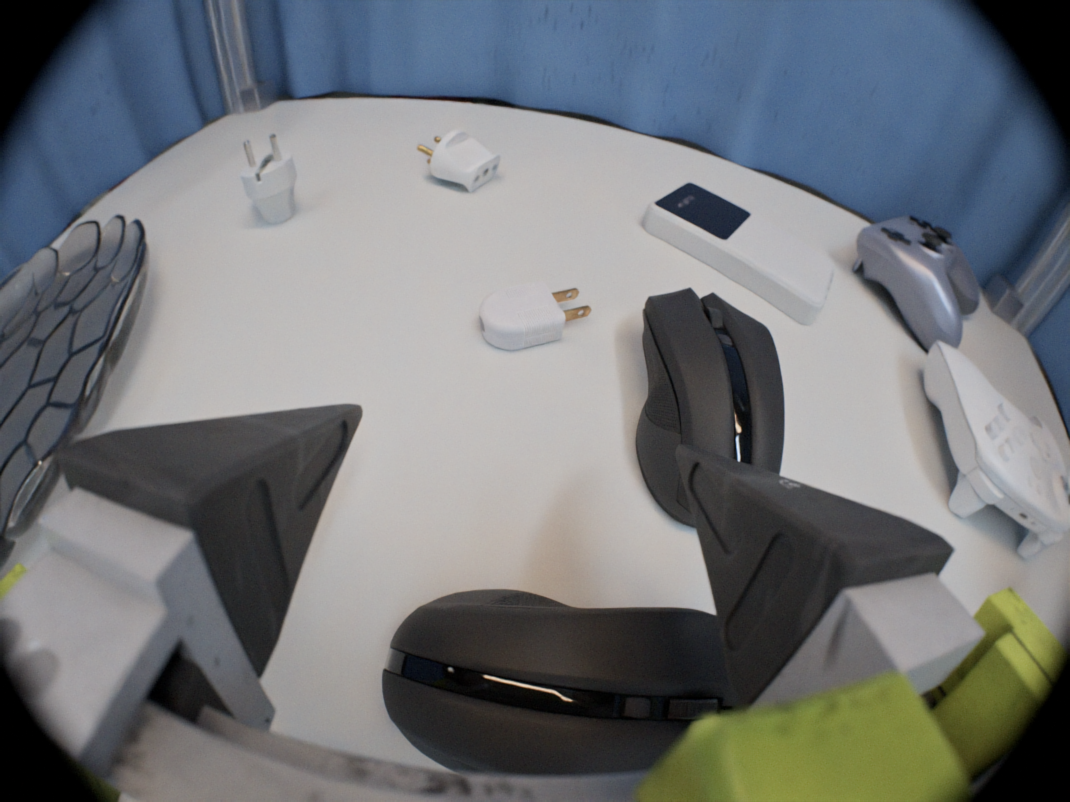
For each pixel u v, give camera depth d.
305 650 0.111
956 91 0.194
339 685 0.106
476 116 0.369
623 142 0.350
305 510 0.065
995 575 0.128
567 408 0.173
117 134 0.284
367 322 0.194
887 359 0.212
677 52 0.301
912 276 0.209
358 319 0.194
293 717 0.097
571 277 0.222
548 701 0.082
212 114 0.421
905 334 0.231
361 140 0.328
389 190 0.269
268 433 0.058
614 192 0.285
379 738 0.098
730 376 0.142
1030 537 0.127
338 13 0.348
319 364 0.177
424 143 0.322
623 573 0.136
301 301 0.200
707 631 0.101
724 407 0.134
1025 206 0.218
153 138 0.343
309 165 0.298
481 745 0.076
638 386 0.183
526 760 0.074
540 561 0.137
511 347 0.186
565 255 0.233
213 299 0.199
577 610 0.100
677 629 0.099
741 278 0.230
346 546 0.134
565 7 0.301
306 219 0.246
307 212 0.252
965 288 0.239
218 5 0.284
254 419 0.065
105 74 0.220
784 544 0.055
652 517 0.149
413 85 0.404
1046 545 0.114
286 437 0.058
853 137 0.295
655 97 0.341
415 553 0.135
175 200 0.275
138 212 0.268
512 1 0.310
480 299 0.207
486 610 0.100
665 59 0.308
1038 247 0.245
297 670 0.107
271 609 0.051
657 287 0.223
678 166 0.330
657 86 0.331
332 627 0.117
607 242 0.244
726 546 0.071
